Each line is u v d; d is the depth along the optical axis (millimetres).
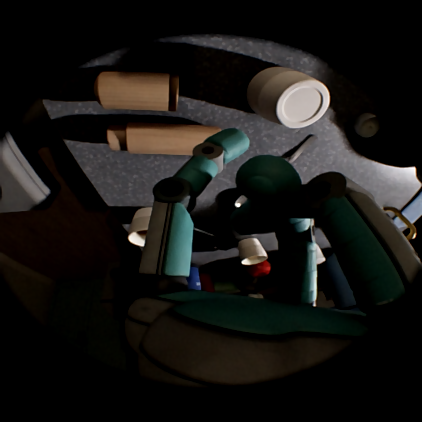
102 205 1521
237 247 518
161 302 70
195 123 213
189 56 153
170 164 258
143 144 188
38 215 1504
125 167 252
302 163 287
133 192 293
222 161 128
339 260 60
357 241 54
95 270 2632
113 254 2271
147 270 83
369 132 232
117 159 239
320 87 138
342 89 191
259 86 163
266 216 115
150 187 289
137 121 201
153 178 275
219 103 197
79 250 2091
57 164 1135
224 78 175
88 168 243
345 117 225
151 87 144
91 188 1352
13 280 2014
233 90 186
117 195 293
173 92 150
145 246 92
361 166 308
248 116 214
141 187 286
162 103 158
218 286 729
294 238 119
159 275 82
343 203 65
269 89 152
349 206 63
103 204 1513
